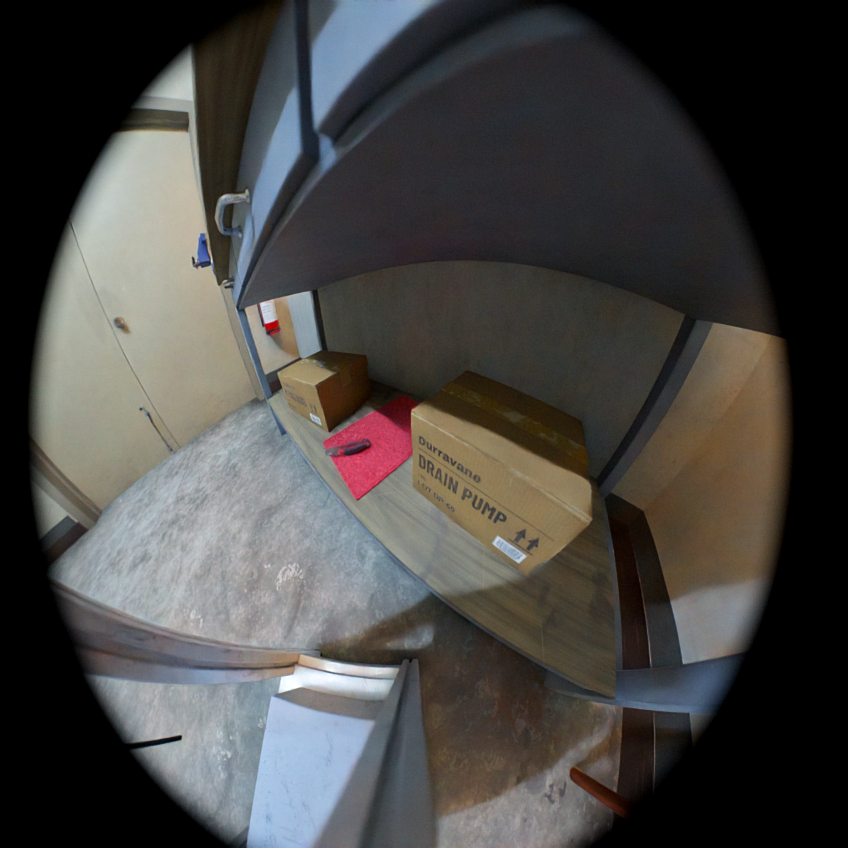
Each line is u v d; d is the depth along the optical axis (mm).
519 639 197
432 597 442
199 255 335
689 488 184
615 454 338
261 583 418
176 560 367
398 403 742
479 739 182
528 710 202
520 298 413
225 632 281
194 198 456
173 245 479
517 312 437
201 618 277
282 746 85
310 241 183
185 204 428
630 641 198
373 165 73
